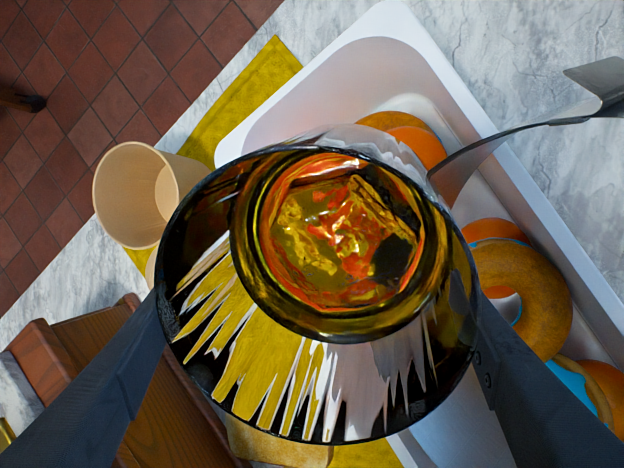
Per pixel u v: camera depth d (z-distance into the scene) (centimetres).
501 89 39.8
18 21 180.1
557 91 38.3
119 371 11.0
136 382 11.8
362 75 35.3
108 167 45.6
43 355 43.4
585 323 38.7
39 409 43.4
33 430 9.4
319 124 38.9
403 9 28.7
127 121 167.2
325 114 37.8
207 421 52.2
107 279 57.3
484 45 39.9
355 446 47.6
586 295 29.4
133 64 163.6
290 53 45.6
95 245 57.4
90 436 9.7
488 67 39.9
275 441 49.0
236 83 48.0
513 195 31.1
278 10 46.0
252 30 146.6
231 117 48.6
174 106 159.4
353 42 30.1
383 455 46.6
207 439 50.8
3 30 183.4
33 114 182.4
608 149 37.5
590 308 31.7
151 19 159.0
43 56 177.6
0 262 197.6
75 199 179.4
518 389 9.8
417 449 32.5
